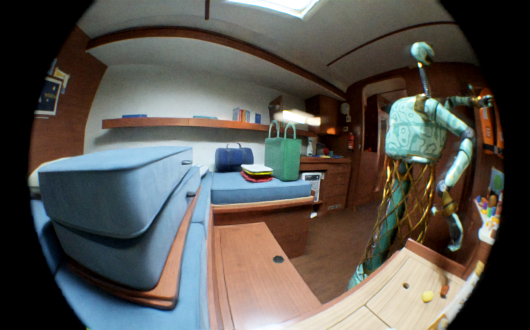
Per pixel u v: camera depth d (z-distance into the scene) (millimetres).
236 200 865
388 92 1783
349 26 710
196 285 209
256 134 1783
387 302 181
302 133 2005
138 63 848
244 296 384
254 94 1814
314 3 508
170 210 287
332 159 1725
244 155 1278
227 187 861
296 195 996
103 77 608
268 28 898
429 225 774
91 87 489
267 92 1962
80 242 75
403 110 436
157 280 153
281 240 1022
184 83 1248
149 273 141
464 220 266
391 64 1025
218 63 1237
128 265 114
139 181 143
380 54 938
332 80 1761
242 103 1686
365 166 2074
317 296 691
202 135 1376
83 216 80
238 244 689
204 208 565
